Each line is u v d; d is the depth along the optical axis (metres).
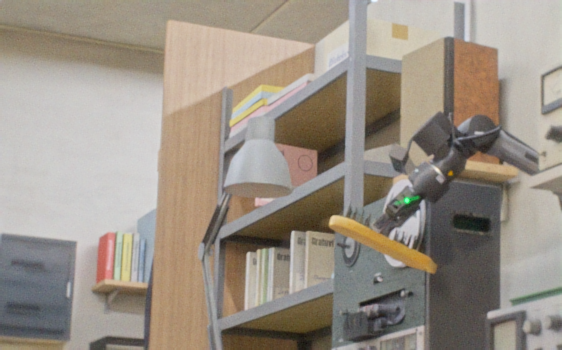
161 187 4.416
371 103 3.986
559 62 2.705
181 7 6.157
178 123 4.483
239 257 4.465
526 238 3.333
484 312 2.907
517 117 3.441
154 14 6.252
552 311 2.379
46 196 6.385
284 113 4.027
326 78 3.753
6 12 6.292
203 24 6.353
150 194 6.573
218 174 4.497
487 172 3.350
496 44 3.582
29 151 6.399
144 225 6.383
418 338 2.877
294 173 4.157
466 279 2.908
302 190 3.812
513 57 3.495
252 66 4.623
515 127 3.444
